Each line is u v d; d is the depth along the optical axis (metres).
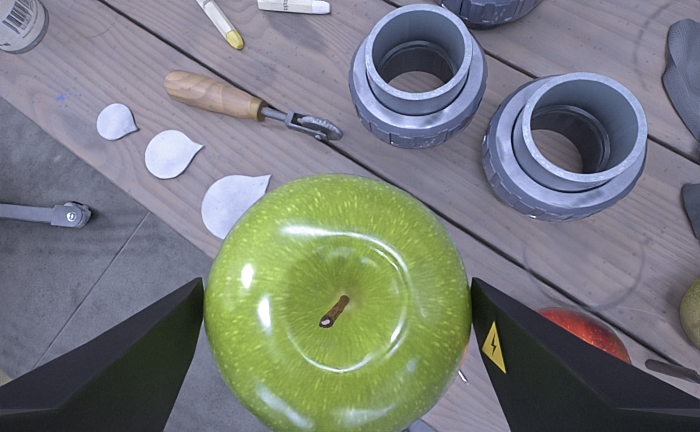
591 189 0.290
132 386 0.089
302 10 0.405
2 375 1.347
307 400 0.100
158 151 0.405
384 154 0.375
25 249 1.418
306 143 0.388
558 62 0.366
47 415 0.067
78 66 0.442
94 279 1.360
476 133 0.366
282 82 0.403
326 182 0.115
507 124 0.301
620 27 0.364
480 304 0.116
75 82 0.439
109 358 0.083
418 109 0.305
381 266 0.106
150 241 1.354
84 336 1.329
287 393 0.101
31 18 0.438
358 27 0.402
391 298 0.105
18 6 0.423
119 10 0.450
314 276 0.107
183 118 0.412
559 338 0.090
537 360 0.090
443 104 0.306
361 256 0.107
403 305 0.103
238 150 0.397
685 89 0.335
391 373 0.101
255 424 1.203
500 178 0.301
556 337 0.090
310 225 0.105
